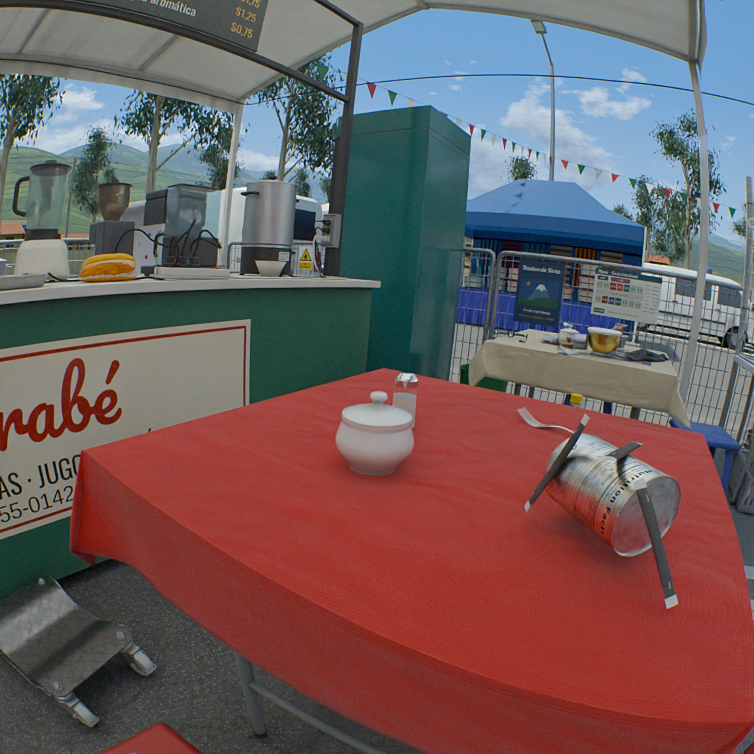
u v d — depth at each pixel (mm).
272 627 323
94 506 465
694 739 146
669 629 245
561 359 1498
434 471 526
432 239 2428
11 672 613
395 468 510
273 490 449
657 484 312
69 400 979
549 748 204
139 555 441
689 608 264
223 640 376
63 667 624
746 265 1886
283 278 1578
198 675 835
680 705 168
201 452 520
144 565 438
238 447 547
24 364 854
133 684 748
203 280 1248
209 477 460
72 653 678
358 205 2470
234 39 1304
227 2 1195
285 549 351
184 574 386
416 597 303
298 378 1755
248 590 328
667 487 316
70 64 2220
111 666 782
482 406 807
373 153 2358
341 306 1894
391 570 335
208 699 766
